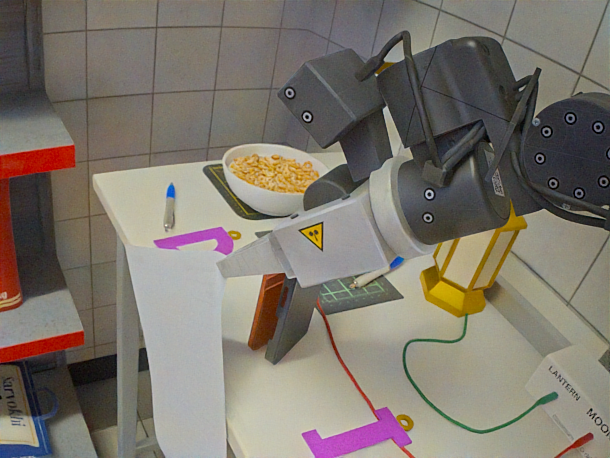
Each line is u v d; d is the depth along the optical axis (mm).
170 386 676
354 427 525
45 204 1196
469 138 261
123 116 1155
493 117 246
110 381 1741
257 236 747
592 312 668
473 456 505
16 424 1317
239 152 814
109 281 1480
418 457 503
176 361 635
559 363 526
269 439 511
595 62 558
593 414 486
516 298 641
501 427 527
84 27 982
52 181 1209
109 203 791
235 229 759
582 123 203
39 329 1098
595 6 527
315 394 553
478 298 656
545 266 733
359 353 599
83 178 1232
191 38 1071
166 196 793
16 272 1081
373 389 562
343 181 340
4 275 1058
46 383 1536
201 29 1063
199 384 573
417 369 587
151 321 680
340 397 552
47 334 1089
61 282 1206
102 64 1052
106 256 1417
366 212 314
